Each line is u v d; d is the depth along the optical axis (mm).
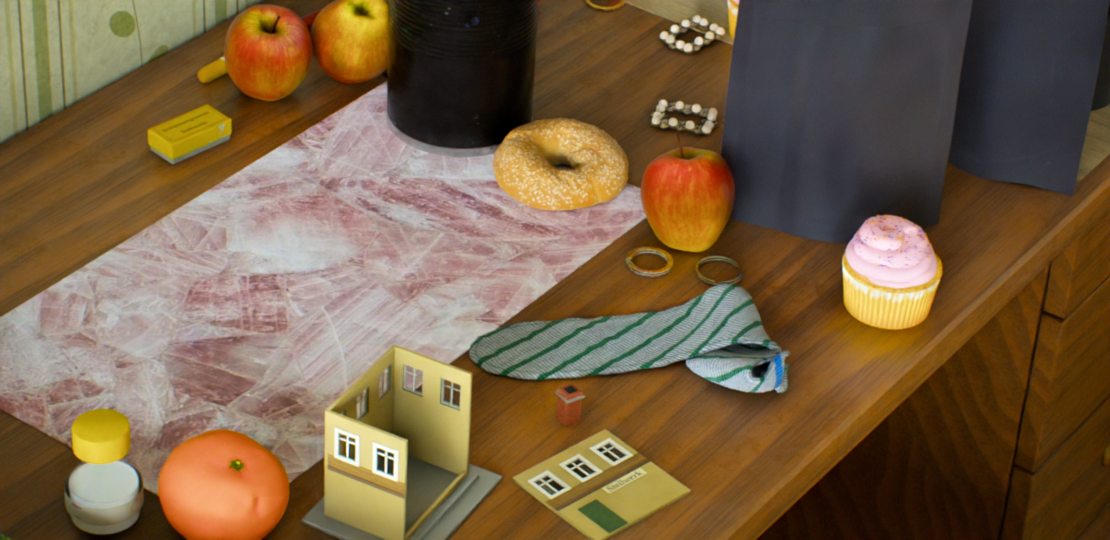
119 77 1868
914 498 2105
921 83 1700
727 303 1648
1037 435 2005
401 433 1524
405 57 1776
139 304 1640
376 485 1450
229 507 1429
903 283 1646
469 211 1745
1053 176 1799
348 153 1795
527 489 1512
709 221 1695
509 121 1800
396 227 1725
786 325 1661
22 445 1523
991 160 1809
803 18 1672
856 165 1715
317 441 1539
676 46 1936
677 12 1981
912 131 1716
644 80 1898
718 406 1588
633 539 1484
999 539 2077
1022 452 2021
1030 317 1960
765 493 1524
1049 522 2104
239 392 1573
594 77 1898
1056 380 1984
